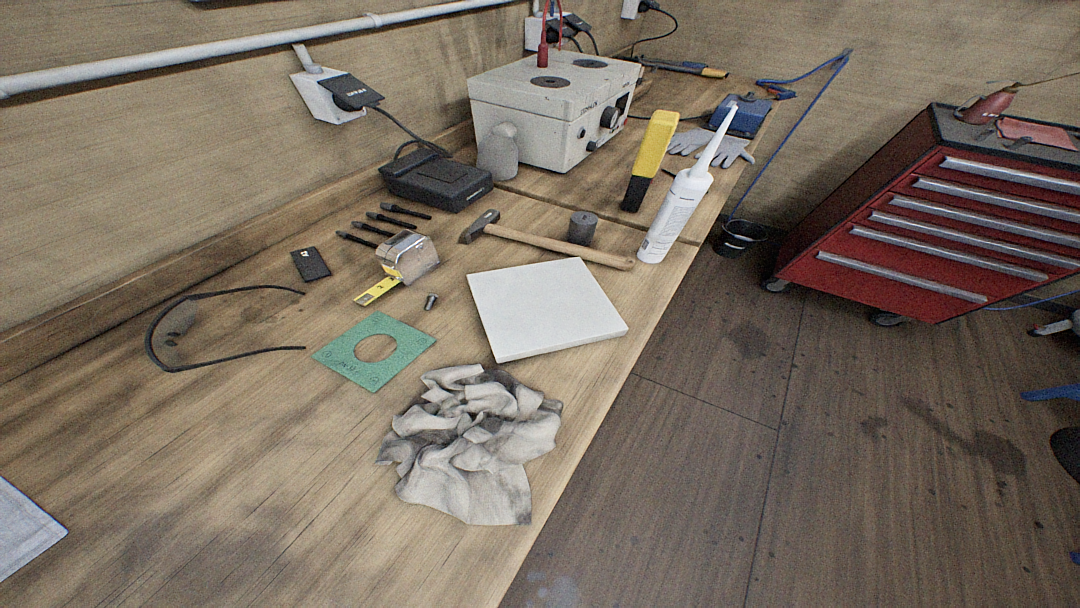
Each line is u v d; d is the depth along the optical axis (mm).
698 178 462
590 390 459
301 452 390
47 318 425
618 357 495
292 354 471
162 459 378
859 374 1446
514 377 466
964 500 1143
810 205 1810
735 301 1687
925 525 1088
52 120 366
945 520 1101
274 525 344
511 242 651
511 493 373
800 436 1257
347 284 560
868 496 1135
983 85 1202
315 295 541
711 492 1119
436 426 387
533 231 676
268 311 516
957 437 1286
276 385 440
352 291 551
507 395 418
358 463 385
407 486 361
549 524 1037
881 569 1007
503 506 364
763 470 1172
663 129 552
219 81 458
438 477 377
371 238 637
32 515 338
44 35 335
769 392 1369
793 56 1345
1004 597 979
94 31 357
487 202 733
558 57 832
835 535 1057
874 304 1491
